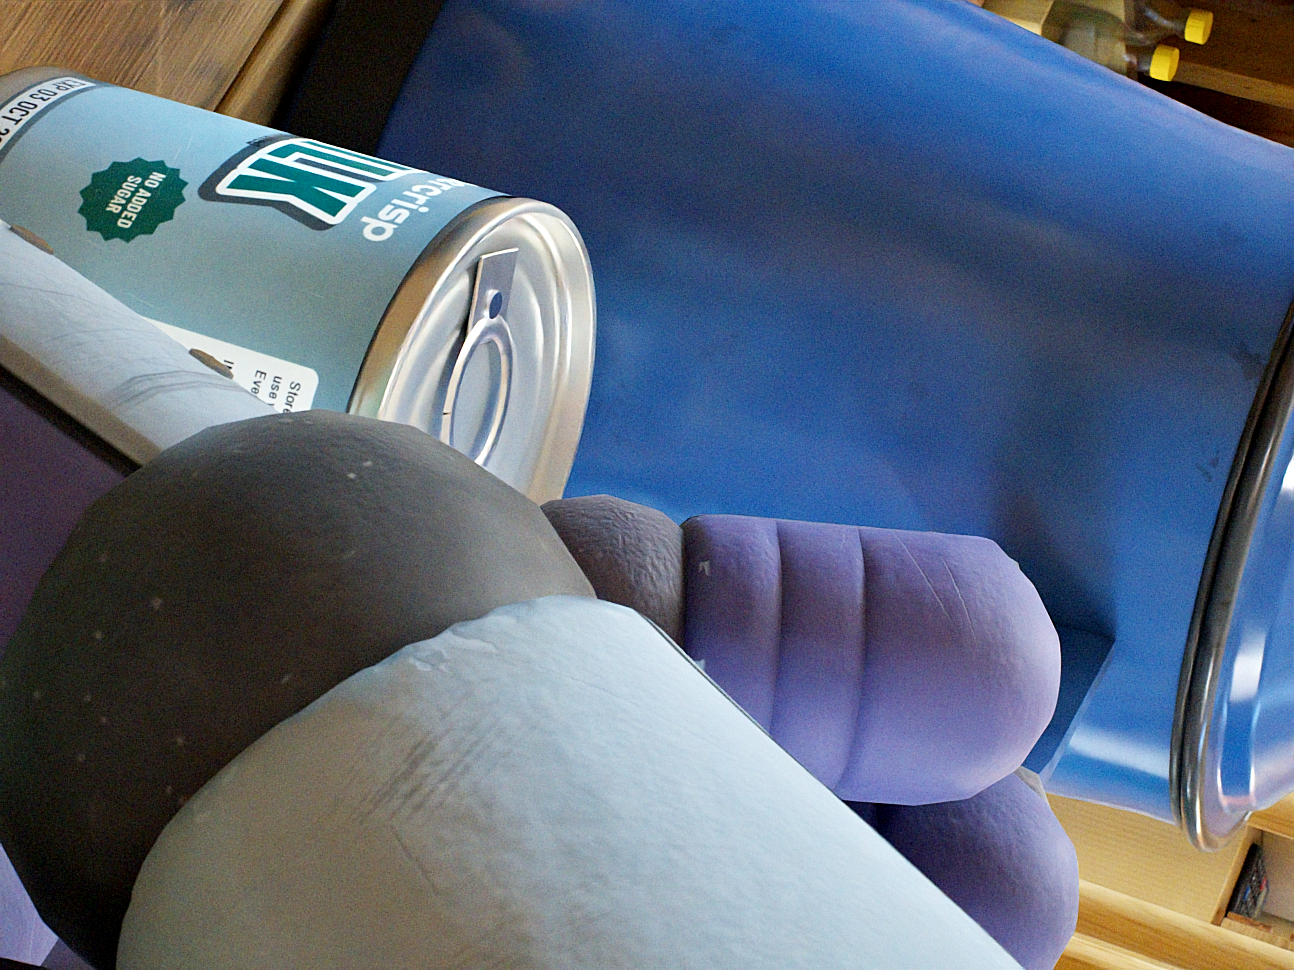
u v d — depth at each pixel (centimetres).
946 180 49.4
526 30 50.9
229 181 41.9
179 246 41.3
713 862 10.2
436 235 40.9
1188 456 47.6
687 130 49.9
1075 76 51.8
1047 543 48.4
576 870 10.1
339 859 10.3
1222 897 365.9
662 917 9.9
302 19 51.6
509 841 10.2
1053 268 48.7
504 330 42.9
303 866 10.3
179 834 10.7
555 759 10.5
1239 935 91.8
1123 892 366.8
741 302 49.1
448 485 11.6
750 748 11.0
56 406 12.0
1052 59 52.3
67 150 42.6
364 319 40.1
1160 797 50.7
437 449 11.9
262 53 50.9
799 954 9.9
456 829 10.2
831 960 9.9
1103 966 110.9
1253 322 47.9
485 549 11.4
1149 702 48.9
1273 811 93.6
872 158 49.6
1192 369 47.8
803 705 16.1
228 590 11.1
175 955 10.5
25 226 42.0
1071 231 49.0
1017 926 17.2
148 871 10.8
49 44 45.1
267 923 10.2
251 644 11.0
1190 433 47.6
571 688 10.8
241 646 11.0
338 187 41.8
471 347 42.1
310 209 41.4
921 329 48.6
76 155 42.5
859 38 51.2
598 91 50.2
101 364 12.1
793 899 10.1
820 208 49.3
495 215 41.3
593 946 9.8
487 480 11.8
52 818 11.2
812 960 9.9
